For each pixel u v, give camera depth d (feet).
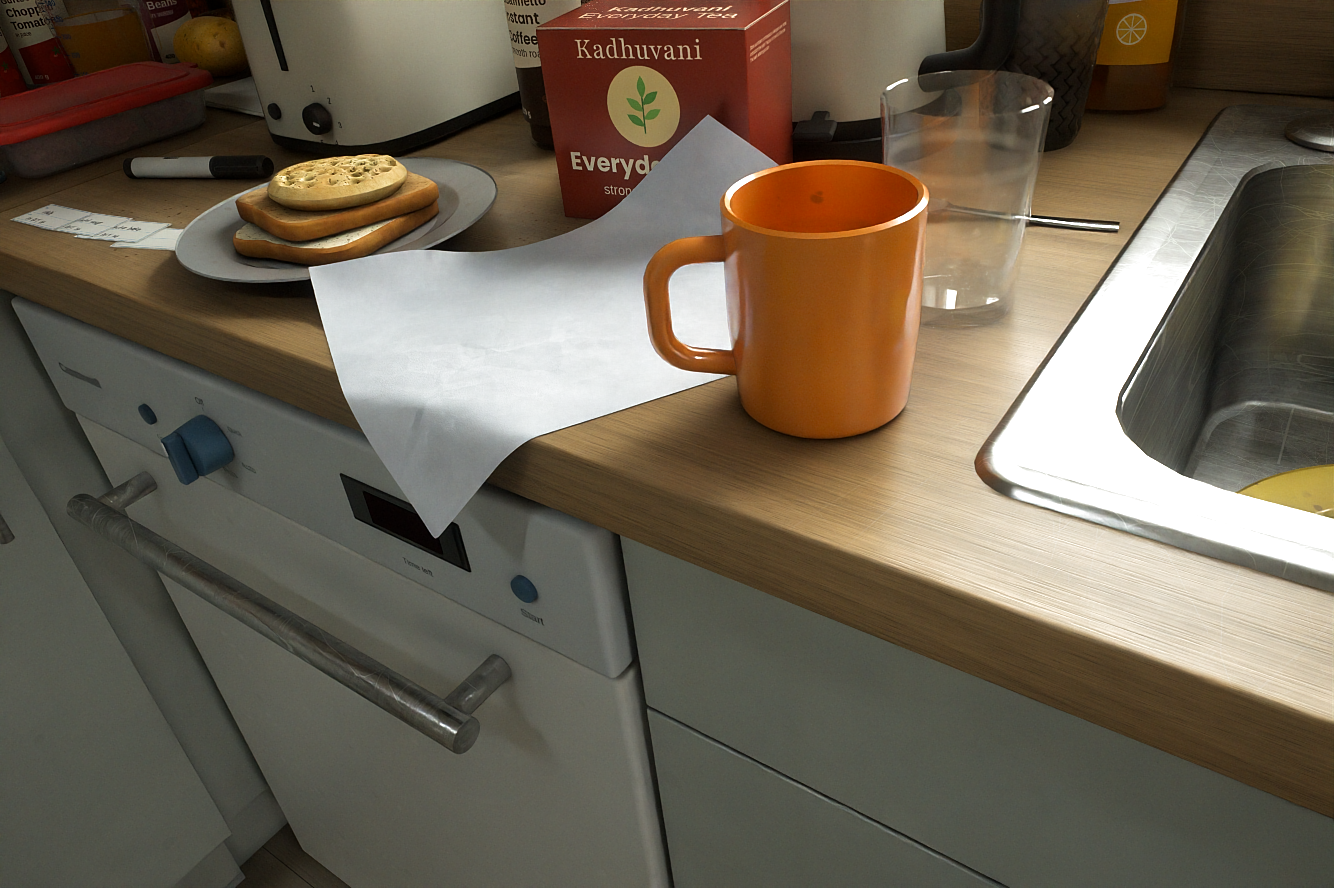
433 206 2.141
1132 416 1.442
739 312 1.297
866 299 1.212
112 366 2.317
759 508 1.244
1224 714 0.966
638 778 1.873
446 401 1.532
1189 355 1.796
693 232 1.970
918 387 1.440
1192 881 1.199
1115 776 1.183
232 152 2.799
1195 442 2.142
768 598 1.397
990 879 1.443
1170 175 2.002
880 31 2.066
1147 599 1.053
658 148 1.943
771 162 1.850
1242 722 0.959
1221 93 2.390
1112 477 1.215
